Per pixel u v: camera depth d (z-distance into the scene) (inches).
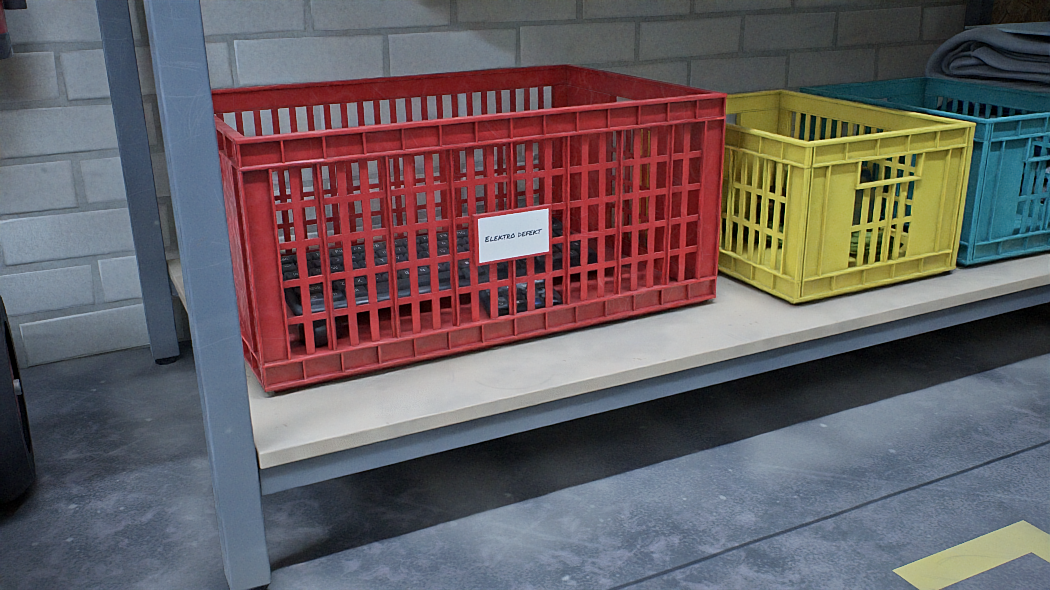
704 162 47.79
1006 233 56.49
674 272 53.21
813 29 79.55
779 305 50.65
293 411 39.61
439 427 39.82
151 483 46.55
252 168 37.54
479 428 40.73
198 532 42.56
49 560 40.72
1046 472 46.52
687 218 48.62
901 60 84.90
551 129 43.49
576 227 62.23
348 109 63.98
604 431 51.02
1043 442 49.33
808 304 50.74
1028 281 54.40
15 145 55.75
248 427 35.81
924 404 53.57
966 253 55.39
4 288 57.79
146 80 57.88
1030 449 48.66
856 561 39.98
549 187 44.33
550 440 50.15
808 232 49.20
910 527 42.26
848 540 41.40
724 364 46.01
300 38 61.25
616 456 48.49
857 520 42.83
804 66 80.25
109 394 56.04
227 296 33.99
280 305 39.95
